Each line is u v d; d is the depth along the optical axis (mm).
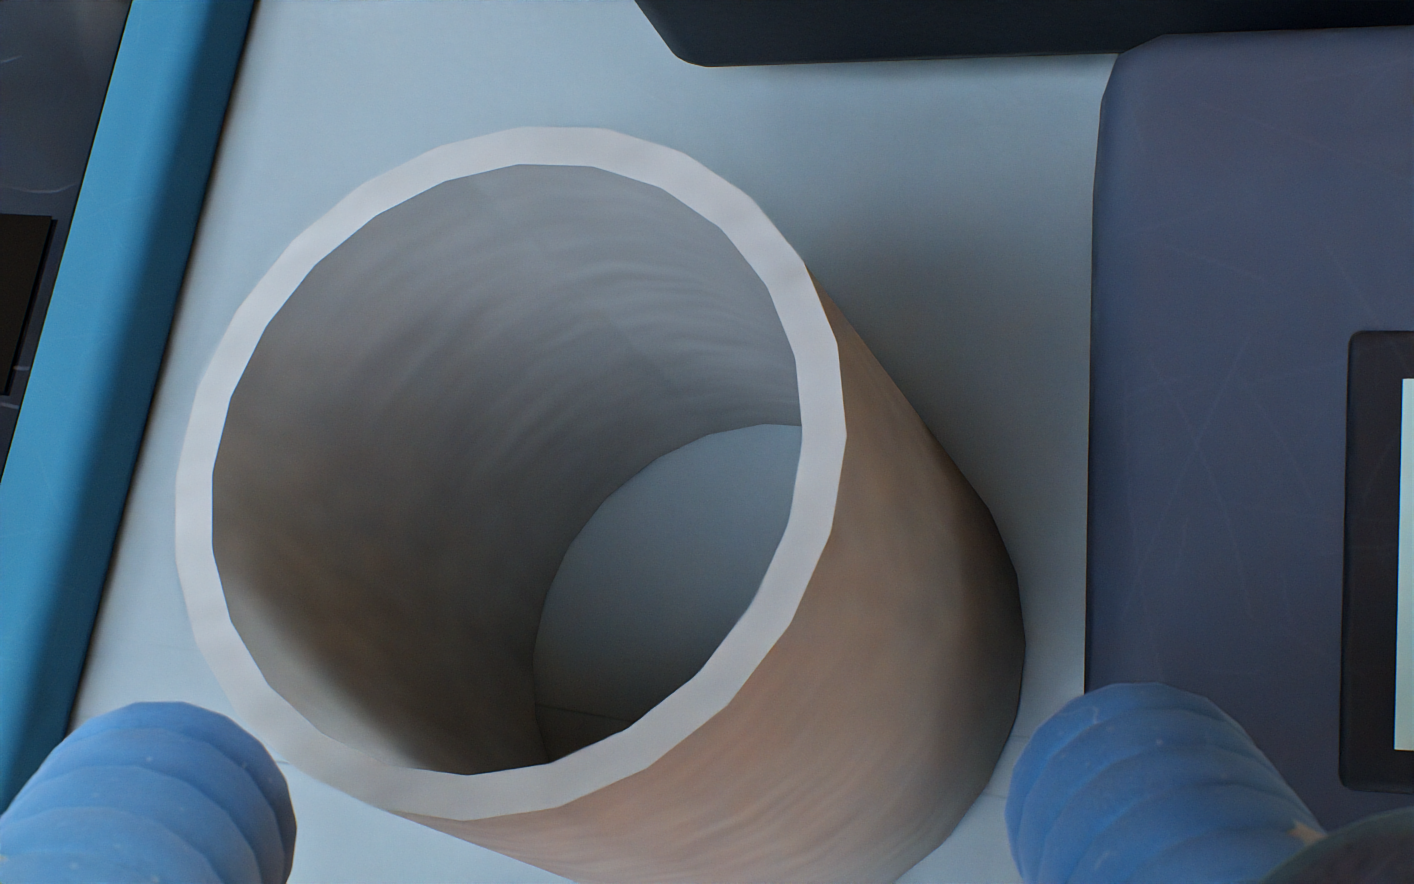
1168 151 173
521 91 243
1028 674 205
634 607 220
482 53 246
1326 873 101
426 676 196
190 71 247
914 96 228
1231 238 171
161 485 242
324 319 175
